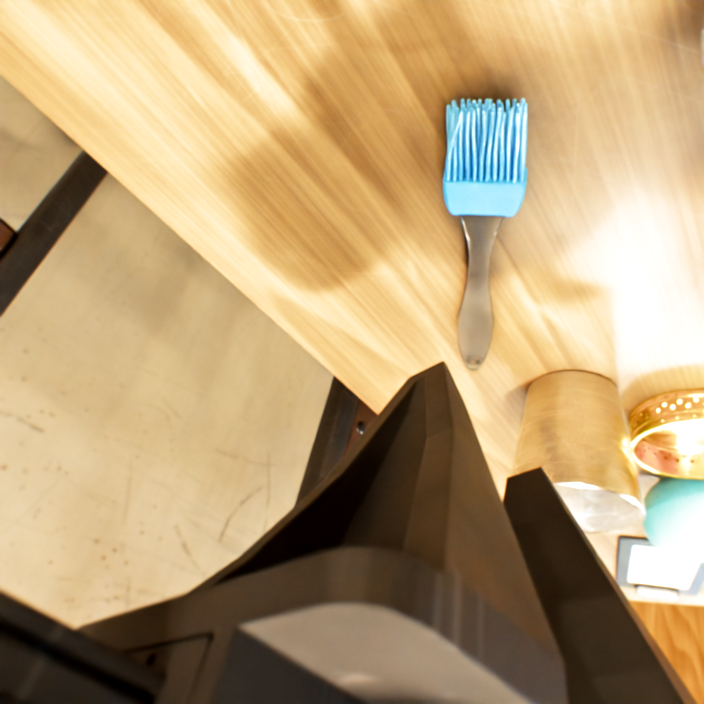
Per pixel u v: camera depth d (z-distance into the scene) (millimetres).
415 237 266
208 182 266
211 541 745
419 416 113
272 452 867
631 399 338
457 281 285
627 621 107
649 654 101
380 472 106
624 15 171
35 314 611
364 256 285
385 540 88
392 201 251
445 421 92
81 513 612
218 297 834
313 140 233
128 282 713
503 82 196
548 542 127
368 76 205
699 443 358
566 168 219
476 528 63
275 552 86
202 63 215
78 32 216
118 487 652
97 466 636
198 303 800
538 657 53
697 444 360
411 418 115
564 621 115
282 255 298
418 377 125
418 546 54
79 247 667
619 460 288
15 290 410
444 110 209
